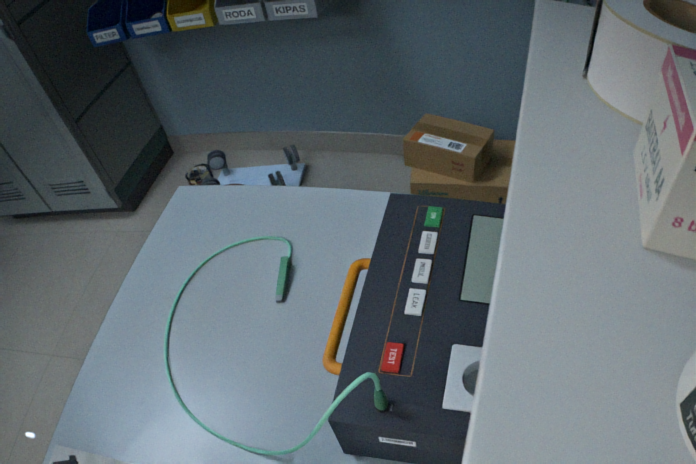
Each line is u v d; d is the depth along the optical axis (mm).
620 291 176
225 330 604
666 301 175
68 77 1252
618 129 211
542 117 214
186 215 682
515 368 167
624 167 200
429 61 1446
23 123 1316
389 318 492
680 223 165
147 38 1406
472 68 1444
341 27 1357
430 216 533
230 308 615
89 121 1429
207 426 561
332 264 631
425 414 457
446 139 1439
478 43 1347
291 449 503
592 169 200
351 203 668
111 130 1554
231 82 1609
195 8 1214
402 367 473
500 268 181
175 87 1634
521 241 185
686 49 146
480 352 475
